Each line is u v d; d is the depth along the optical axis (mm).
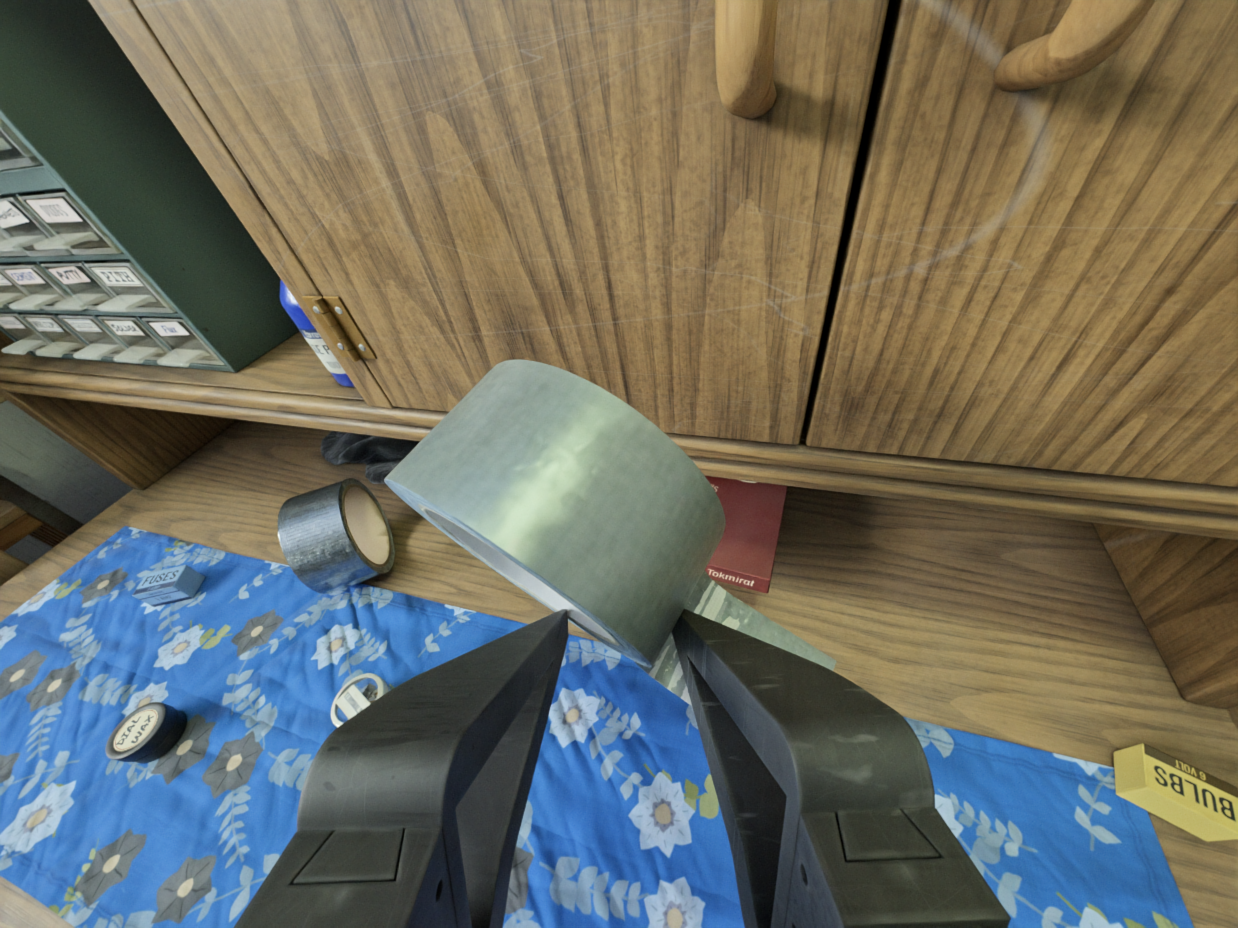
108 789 320
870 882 52
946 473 205
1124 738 270
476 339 227
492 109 151
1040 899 228
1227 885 224
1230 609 258
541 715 108
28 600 457
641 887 249
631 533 86
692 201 154
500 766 95
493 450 86
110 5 161
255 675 368
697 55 127
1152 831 240
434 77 149
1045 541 367
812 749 62
